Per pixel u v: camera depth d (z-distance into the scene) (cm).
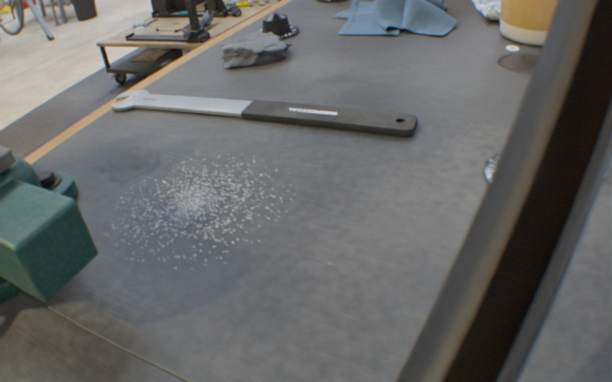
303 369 24.1
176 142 45.4
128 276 31.2
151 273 31.2
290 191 36.9
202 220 35.2
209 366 24.8
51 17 531.8
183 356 25.5
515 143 14.3
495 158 36.7
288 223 33.8
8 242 23.1
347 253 30.7
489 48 56.8
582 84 15.7
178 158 42.9
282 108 46.8
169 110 51.1
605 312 23.8
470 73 51.0
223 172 40.1
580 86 15.7
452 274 14.5
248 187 38.0
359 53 58.9
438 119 43.4
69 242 25.7
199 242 33.2
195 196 37.8
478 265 13.6
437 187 35.2
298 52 61.4
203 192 37.8
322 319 26.7
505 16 57.2
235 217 34.8
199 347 25.9
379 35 63.8
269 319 27.1
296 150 41.6
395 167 37.9
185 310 28.3
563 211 15.3
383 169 37.9
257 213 35.2
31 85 329.0
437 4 67.6
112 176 41.8
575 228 12.9
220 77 57.4
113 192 39.7
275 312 27.5
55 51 395.1
